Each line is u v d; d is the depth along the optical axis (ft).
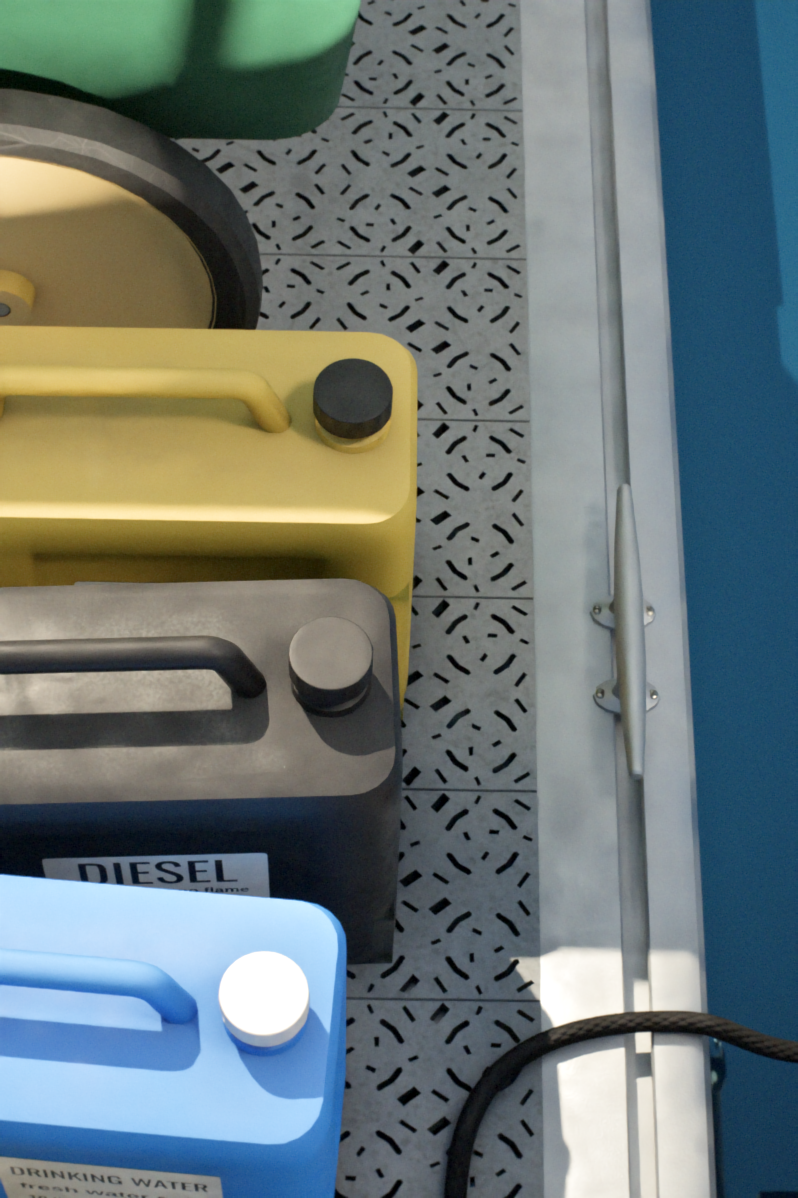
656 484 6.737
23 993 5.043
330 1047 5.023
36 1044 4.988
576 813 6.235
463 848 6.181
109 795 5.210
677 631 6.516
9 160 5.816
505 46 7.541
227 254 6.027
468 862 6.162
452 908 6.098
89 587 5.466
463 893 6.119
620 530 6.471
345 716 5.306
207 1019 5.023
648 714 6.381
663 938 6.068
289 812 5.248
